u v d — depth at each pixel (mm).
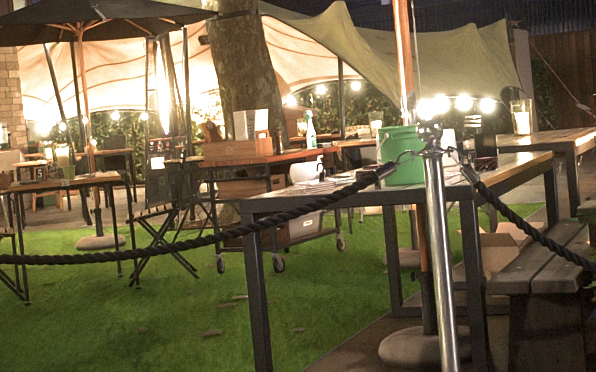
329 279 6842
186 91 11631
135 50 17309
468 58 13891
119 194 17434
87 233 11456
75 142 19323
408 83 4476
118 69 17699
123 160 15281
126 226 11782
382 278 6631
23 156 15052
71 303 6894
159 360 4992
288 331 5350
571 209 5736
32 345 5627
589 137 6248
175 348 5232
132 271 8109
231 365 4737
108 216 13310
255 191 7322
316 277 6978
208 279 7355
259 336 3925
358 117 17458
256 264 3906
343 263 7472
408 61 4471
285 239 7426
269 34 16711
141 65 17578
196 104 18447
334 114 17581
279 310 5935
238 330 5496
